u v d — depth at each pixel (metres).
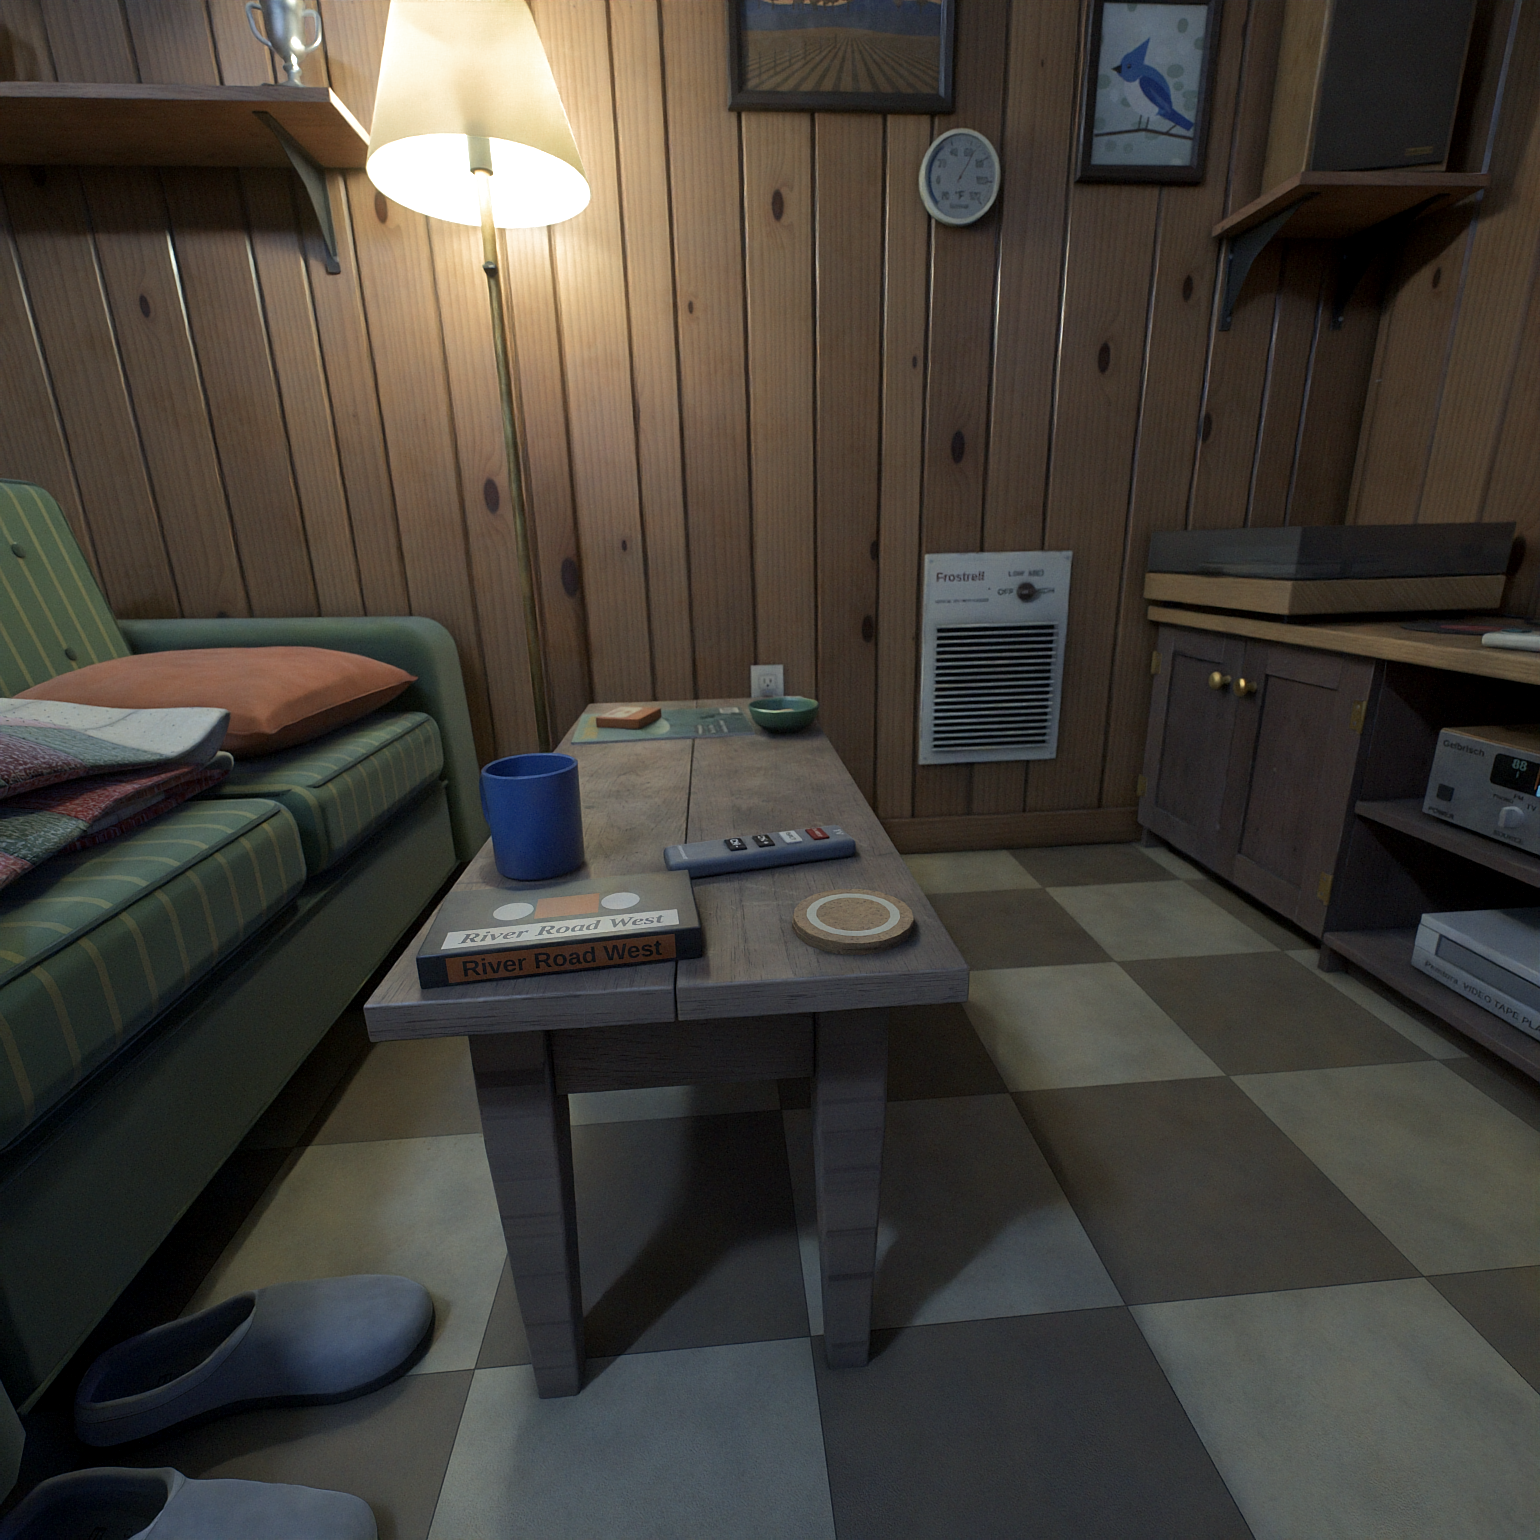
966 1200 0.871
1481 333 1.383
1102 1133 0.964
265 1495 0.562
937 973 0.528
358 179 1.388
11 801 0.718
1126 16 1.405
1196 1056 1.102
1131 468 1.643
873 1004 0.530
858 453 1.586
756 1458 0.630
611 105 1.388
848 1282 0.664
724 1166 0.927
